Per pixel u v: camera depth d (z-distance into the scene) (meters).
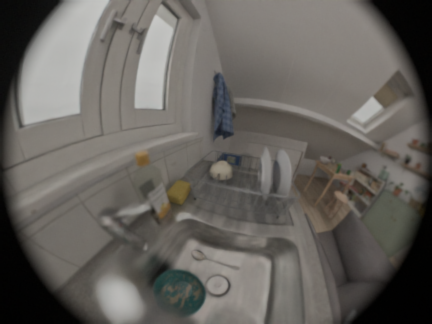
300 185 1.603
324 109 0.603
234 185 0.427
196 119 0.510
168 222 0.214
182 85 0.400
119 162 0.138
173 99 0.376
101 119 0.122
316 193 1.243
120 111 0.173
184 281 0.111
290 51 0.330
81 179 0.053
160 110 0.325
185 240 0.258
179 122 0.458
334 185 1.286
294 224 0.190
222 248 0.247
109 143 0.158
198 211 0.271
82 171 0.060
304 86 0.546
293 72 0.488
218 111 0.639
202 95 0.514
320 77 0.357
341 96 0.322
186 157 0.466
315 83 0.442
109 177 0.129
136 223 0.177
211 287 0.109
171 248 0.183
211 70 0.539
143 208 0.094
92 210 0.070
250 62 0.579
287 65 0.458
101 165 0.097
